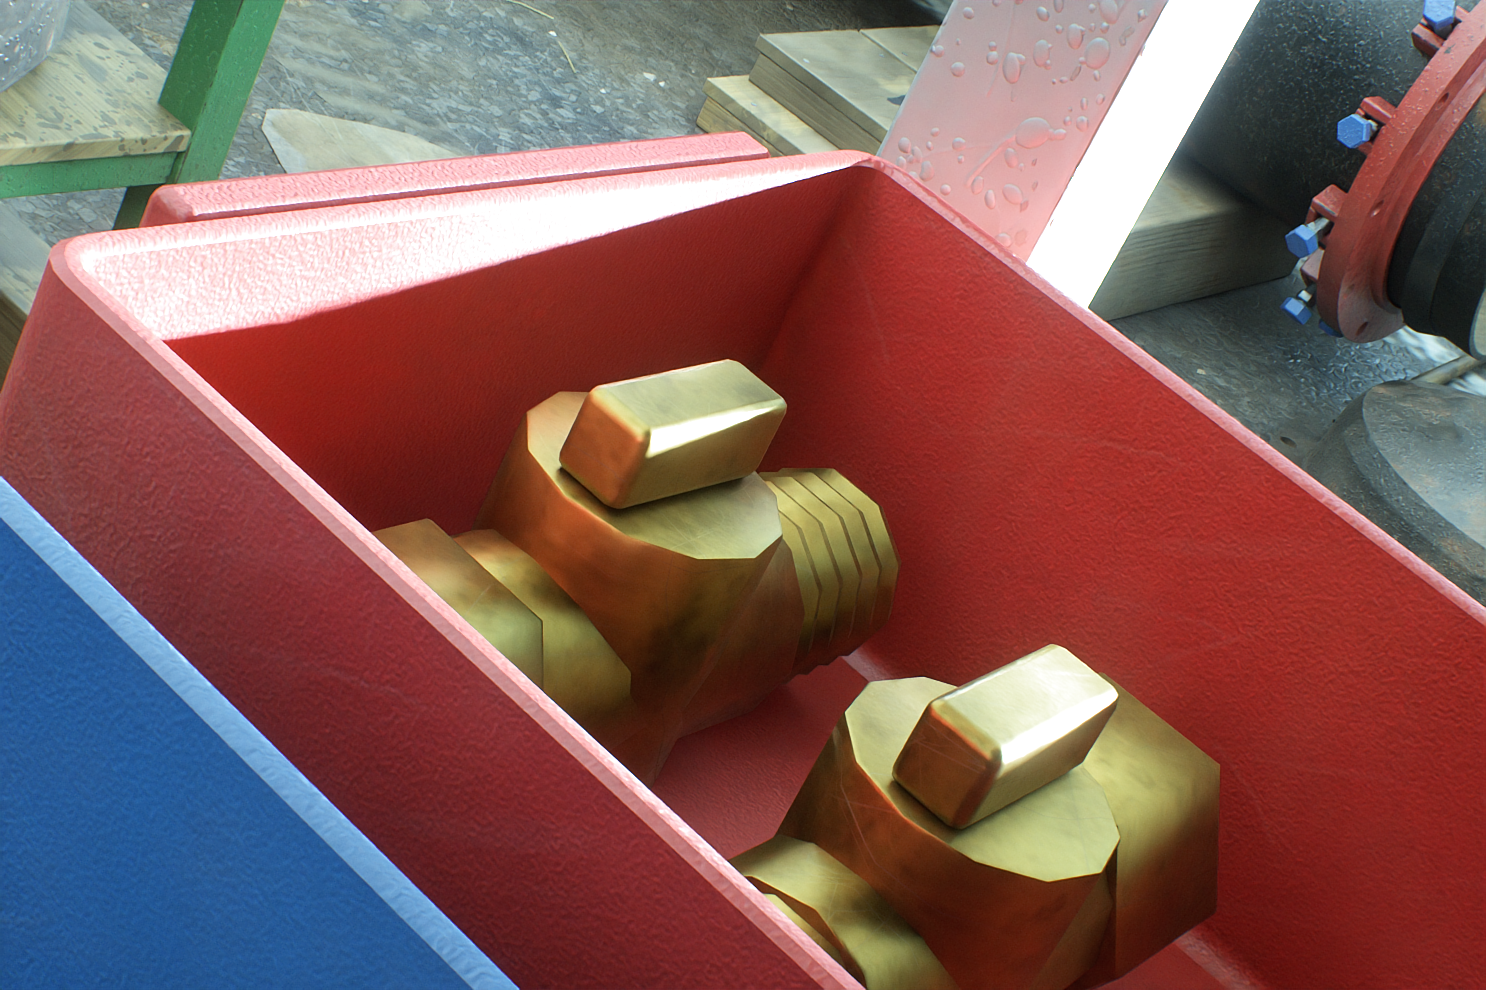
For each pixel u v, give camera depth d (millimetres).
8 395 320
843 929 328
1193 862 391
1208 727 425
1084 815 349
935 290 441
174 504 306
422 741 290
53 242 2446
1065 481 432
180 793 261
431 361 384
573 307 403
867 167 442
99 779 268
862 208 446
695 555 362
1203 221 3346
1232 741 423
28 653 271
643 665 369
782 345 458
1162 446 422
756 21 3668
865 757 339
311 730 299
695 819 403
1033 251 470
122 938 270
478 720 284
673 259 416
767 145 3232
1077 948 368
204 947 263
